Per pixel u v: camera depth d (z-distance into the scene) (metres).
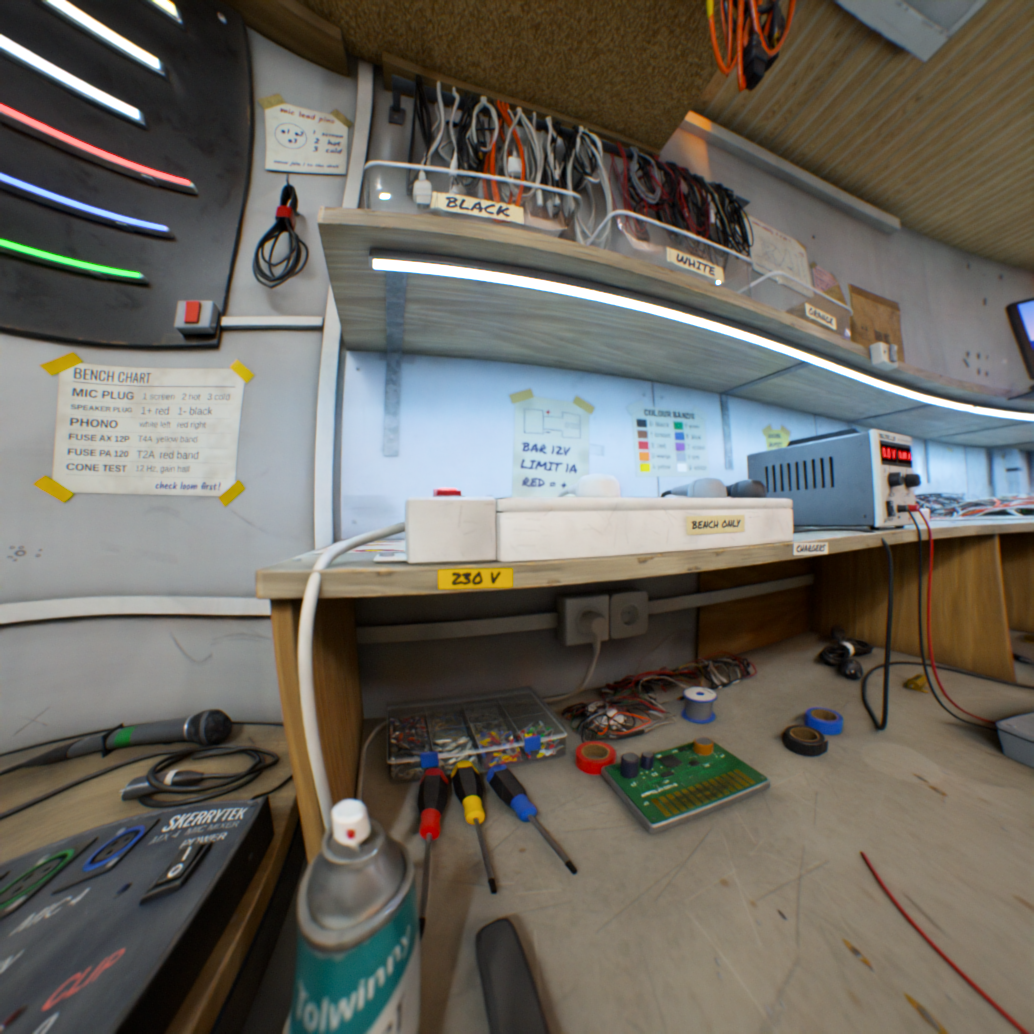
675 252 0.461
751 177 0.922
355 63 0.585
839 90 0.822
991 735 0.414
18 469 0.423
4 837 0.312
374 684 0.570
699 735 0.484
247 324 0.515
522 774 0.427
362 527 0.569
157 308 0.469
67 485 0.436
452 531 0.248
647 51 0.569
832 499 0.513
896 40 0.729
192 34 0.499
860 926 0.227
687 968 0.202
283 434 0.544
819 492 0.535
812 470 0.547
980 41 0.803
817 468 0.537
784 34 0.450
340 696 0.365
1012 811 0.320
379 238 0.324
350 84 0.581
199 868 0.223
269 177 0.534
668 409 0.749
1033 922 0.249
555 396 0.674
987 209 1.177
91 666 0.437
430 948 0.211
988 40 0.806
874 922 0.230
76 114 0.453
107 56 0.468
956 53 0.810
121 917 0.205
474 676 0.620
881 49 0.774
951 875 0.263
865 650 0.668
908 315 1.178
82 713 0.432
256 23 0.529
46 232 0.434
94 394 0.450
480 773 0.429
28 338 0.432
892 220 1.123
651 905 0.237
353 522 0.564
